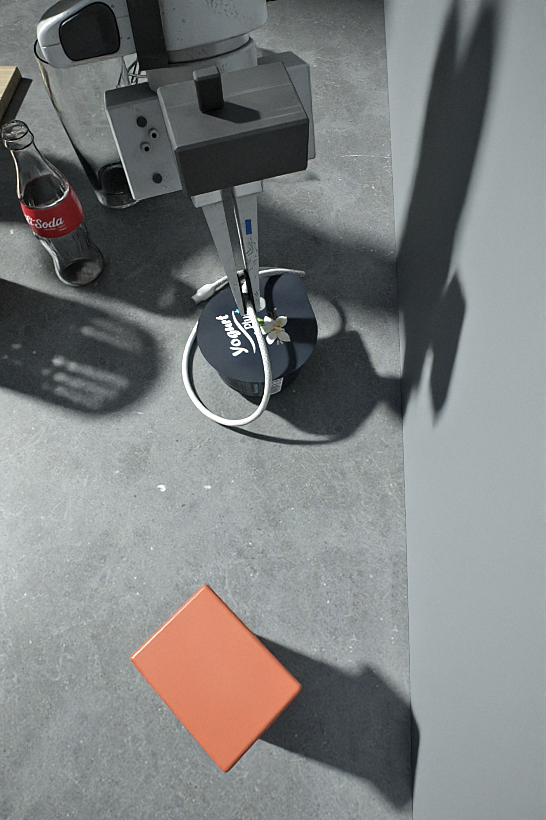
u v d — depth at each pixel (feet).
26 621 1.414
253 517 1.532
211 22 0.922
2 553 1.492
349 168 2.135
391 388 1.706
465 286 1.085
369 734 1.296
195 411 1.677
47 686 1.346
